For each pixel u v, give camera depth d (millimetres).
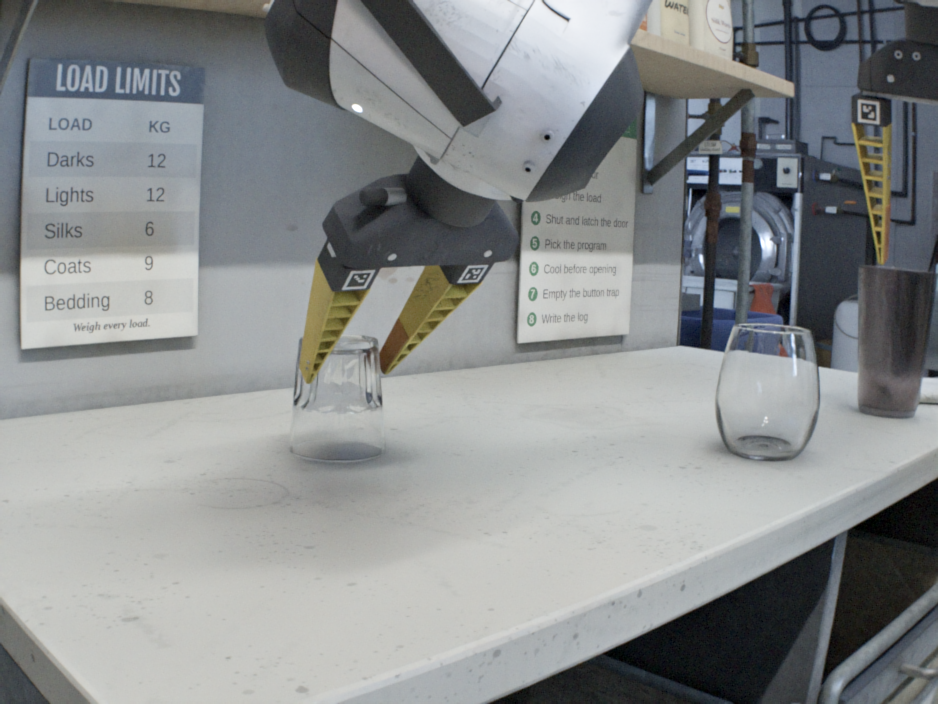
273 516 593
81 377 883
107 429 807
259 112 975
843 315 4375
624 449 808
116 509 586
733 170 5051
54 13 798
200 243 953
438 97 424
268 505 616
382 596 473
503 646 432
